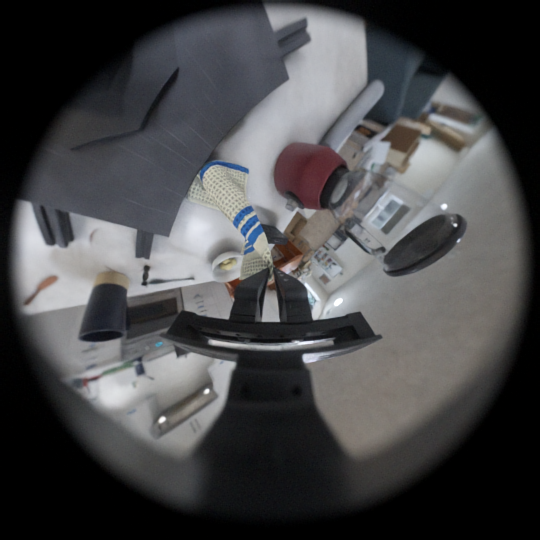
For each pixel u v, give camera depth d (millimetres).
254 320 59
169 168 81
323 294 4878
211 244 271
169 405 463
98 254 75
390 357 512
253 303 69
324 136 157
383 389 340
